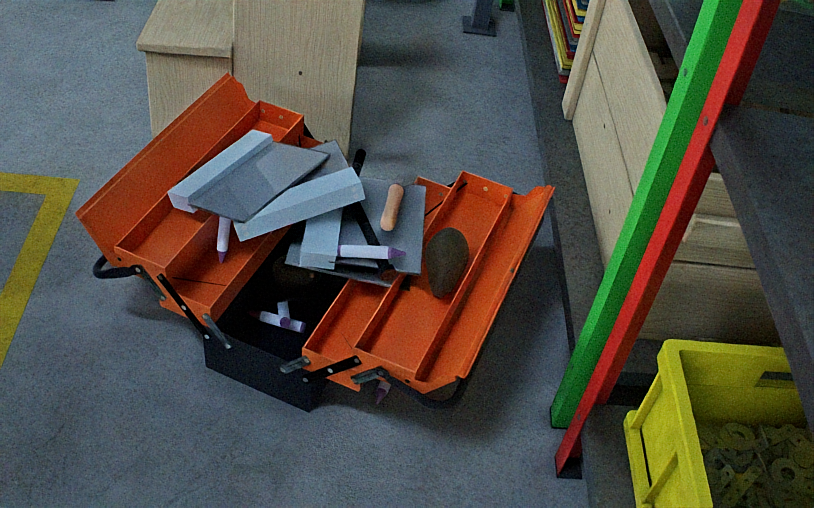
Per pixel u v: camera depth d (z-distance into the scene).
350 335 1.217
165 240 1.248
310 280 1.317
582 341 1.149
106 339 1.281
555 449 1.233
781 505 0.967
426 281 1.250
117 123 1.659
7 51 1.809
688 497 0.855
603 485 1.034
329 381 1.277
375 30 2.015
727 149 0.745
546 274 1.491
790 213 0.679
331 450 1.192
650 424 1.030
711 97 0.780
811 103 0.852
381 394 1.254
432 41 2.007
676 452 0.904
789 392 1.035
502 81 1.916
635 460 1.034
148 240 1.244
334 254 1.181
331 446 1.197
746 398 1.044
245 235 1.181
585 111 1.491
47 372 1.223
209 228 1.244
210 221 1.239
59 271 1.366
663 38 1.488
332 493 1.143
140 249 1.230
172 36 1.464
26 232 1.420
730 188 0.733
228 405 1.225
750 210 0.689
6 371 1.213
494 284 1.199
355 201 1.203
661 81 1.409
